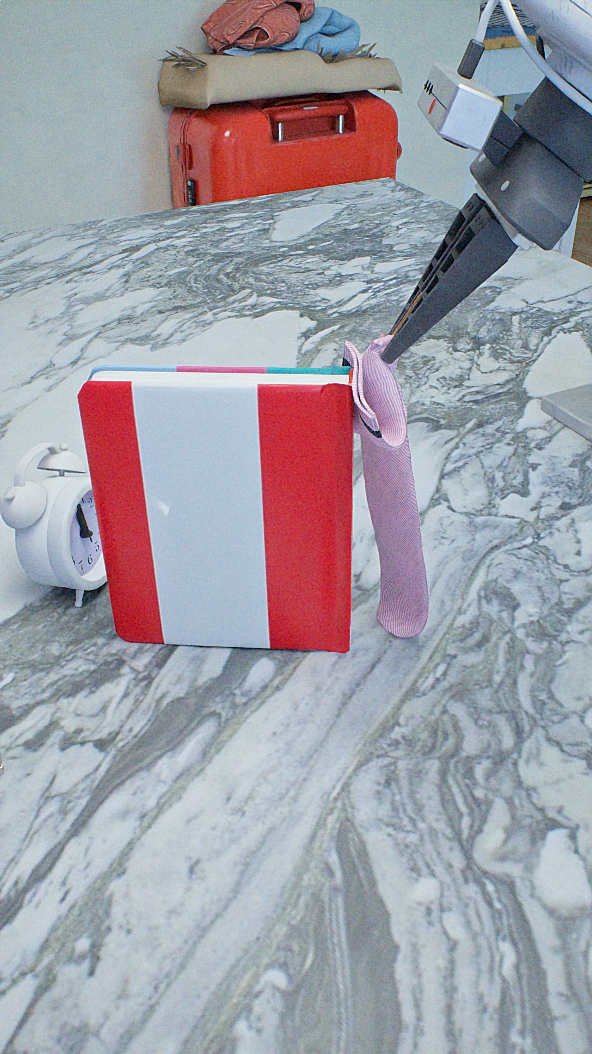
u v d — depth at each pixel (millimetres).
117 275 1320
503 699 647
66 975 487
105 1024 466
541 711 638
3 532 813
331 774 595
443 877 534
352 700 648
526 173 485
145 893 527
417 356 1097
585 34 423
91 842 554
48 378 1056
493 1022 466
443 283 539
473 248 522
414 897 524
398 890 527
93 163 2337
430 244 1419
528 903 520
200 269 1337
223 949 499
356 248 1406
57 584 721
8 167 2247
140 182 2416
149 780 592
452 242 551
